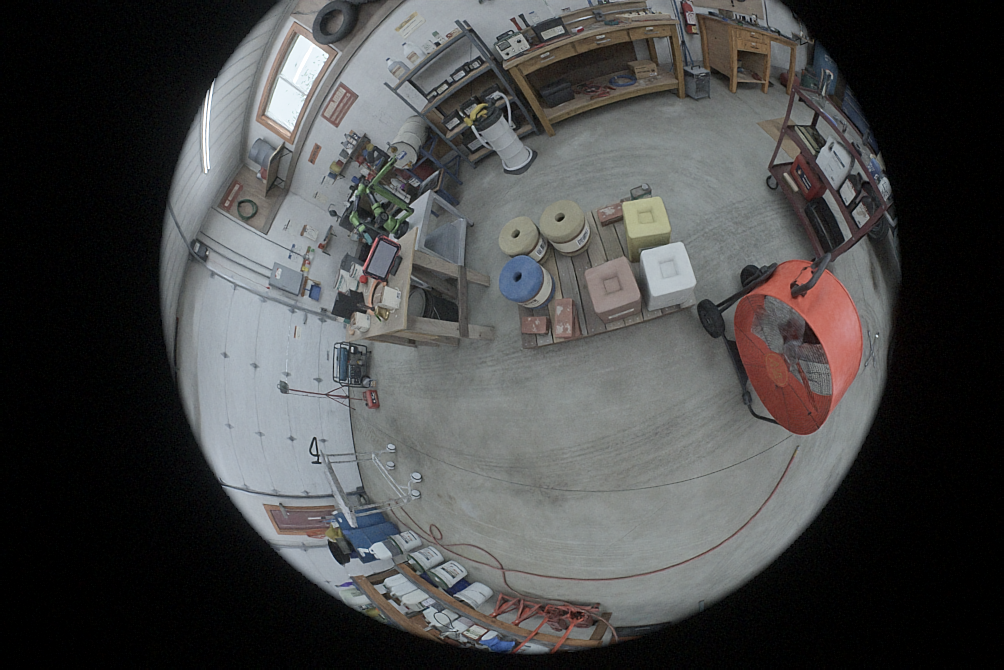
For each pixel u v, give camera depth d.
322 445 1.567
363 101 1.451
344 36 0.555
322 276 2.645
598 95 1.501
